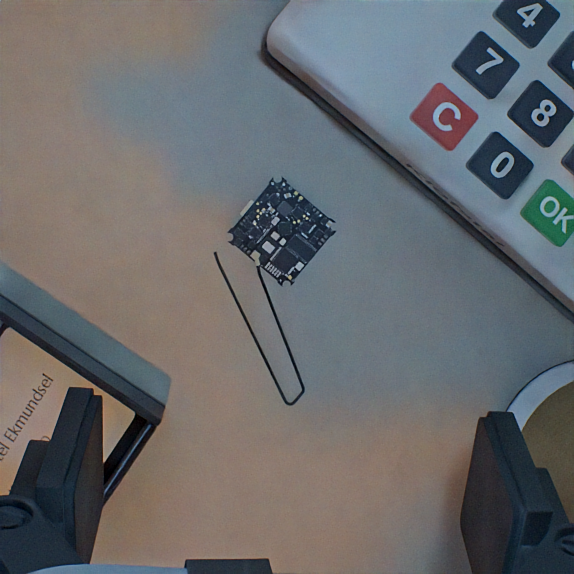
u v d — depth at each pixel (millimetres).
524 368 364
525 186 291
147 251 356
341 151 354
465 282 360
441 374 363
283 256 352
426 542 370
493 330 362
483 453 215
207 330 359
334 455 365
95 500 215
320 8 284
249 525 367
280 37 286
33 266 355
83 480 196
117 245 355
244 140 353
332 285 359
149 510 365
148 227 355
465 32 286
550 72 288
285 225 350
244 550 368
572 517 279
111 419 355
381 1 285
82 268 356
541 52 288
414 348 362
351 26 285
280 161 354
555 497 204
